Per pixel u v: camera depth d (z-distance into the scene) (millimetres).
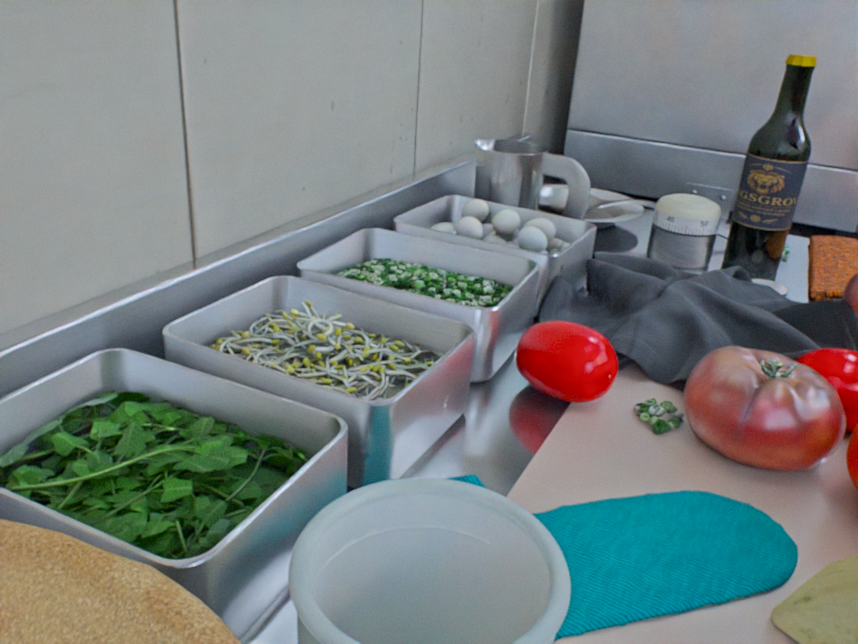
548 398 482
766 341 549
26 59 354
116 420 370
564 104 1123
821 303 555
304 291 496
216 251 489
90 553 194
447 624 247
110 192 416
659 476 408
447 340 455
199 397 378
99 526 290
